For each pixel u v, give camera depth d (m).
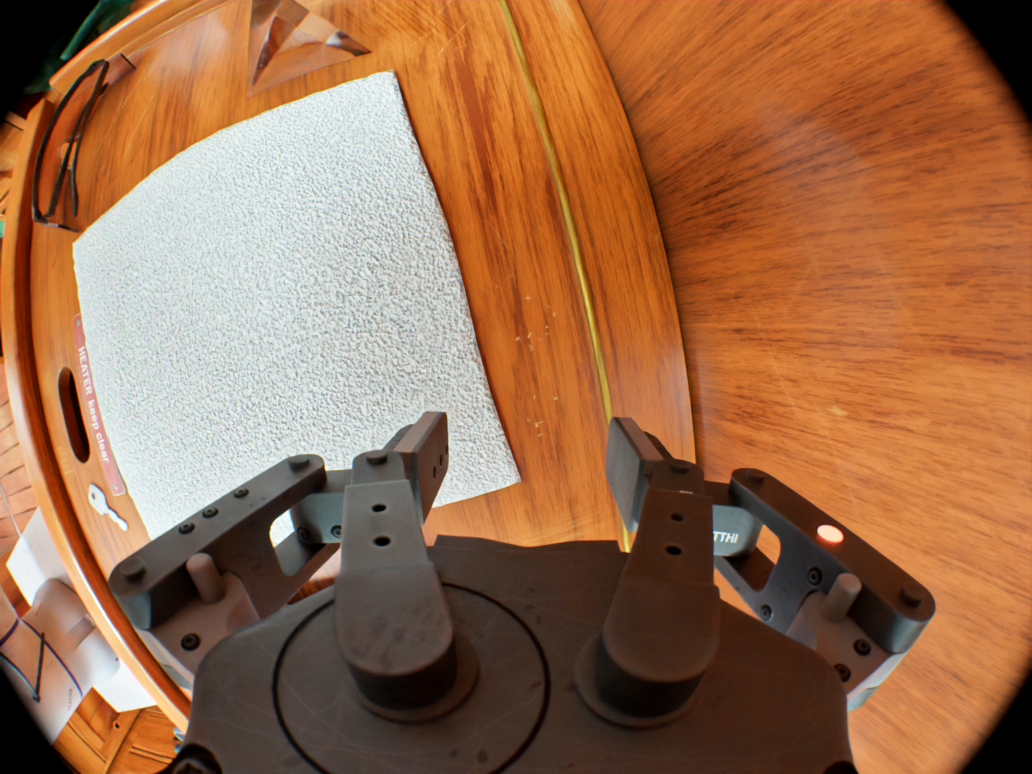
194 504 0.190
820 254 0.132
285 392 0.199
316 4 0.157
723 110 0.150
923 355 0.091
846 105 0.083
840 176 0.104
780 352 0.176
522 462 0.242
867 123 0.078
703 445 0.269
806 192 0.126
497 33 0.196
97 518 0.167
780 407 0.185
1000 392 0.055
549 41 0.205
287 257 0.189
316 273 0.194
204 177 0.163
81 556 0.152
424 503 0.099
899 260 0.092
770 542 0.206
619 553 0.056
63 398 0.153
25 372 0.122
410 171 0.197
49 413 0.144
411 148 0.194
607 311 0.242
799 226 0.138
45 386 0.141
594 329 0.237
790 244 0.148
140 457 0.175
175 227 0.163
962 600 0.064
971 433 0.070
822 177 0.114
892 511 0.113
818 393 0.155
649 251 0.243
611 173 0.230
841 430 0.143
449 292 0.213
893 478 0.113
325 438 0.208
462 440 0.225
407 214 0.201
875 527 0.123
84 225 0.137
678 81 0.169
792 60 0.094
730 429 0.234
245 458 0.197
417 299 0.209
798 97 0.103
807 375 0.160
